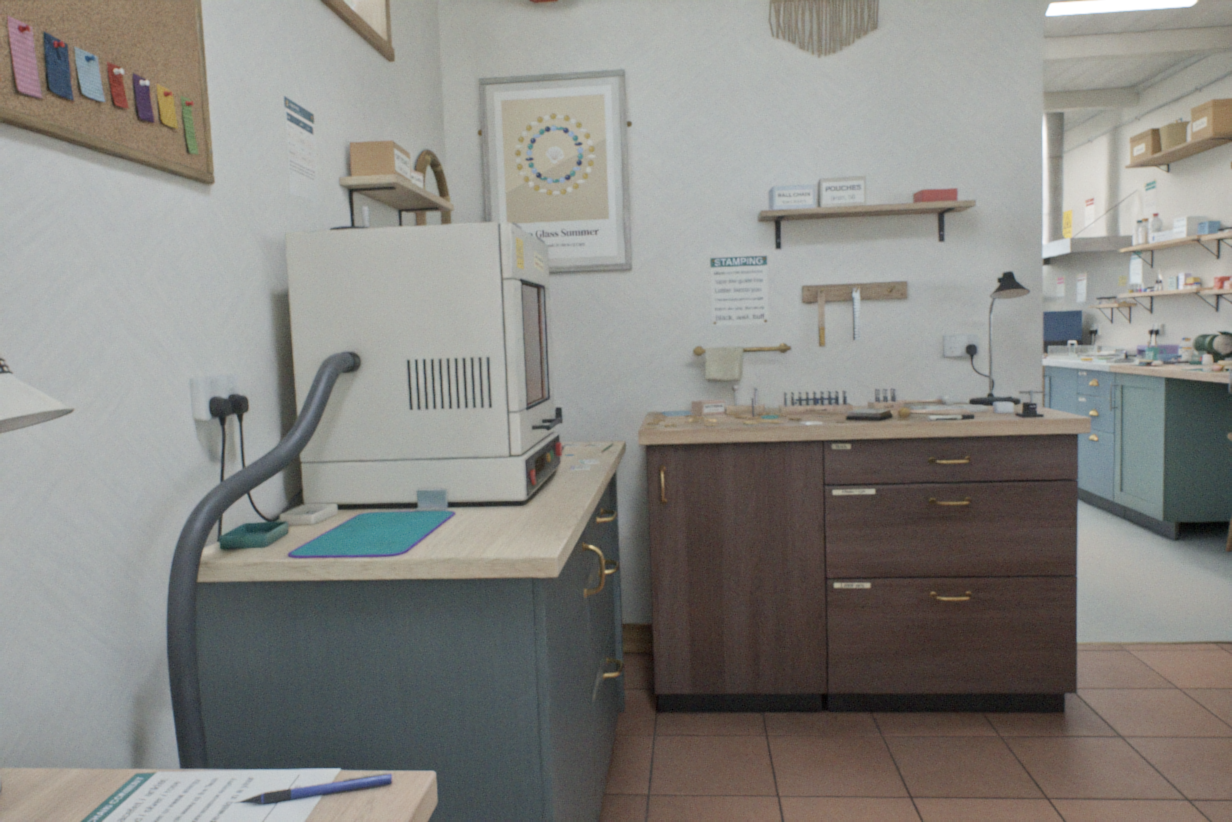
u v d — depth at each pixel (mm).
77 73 1225
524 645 1365
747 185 3047
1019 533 2509
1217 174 4967
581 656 1761
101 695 1252
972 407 2776
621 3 3030
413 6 2804
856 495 2539
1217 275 4996
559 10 3050
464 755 1390
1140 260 5842
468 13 3078
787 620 2588
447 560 1343
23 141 1136
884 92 2981
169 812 801
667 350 3121
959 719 2583
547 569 1331
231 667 1411
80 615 1214
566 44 3058
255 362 1722
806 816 2103
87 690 1224
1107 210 6282
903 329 3044
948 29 2946
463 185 3132
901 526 2536
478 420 1709
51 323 1176
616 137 3059
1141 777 2223
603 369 3146
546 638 1368
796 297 3066
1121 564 4119
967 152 2975
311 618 1392
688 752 2443
